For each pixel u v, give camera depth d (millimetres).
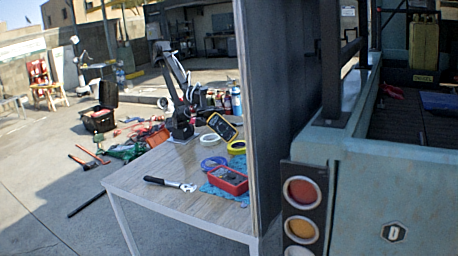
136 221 2297
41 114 6109
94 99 6769
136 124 4564
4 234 2100
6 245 1963
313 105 1137
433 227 503
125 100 6054
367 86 945
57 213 2426
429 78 1431
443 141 857
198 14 11301
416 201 509
